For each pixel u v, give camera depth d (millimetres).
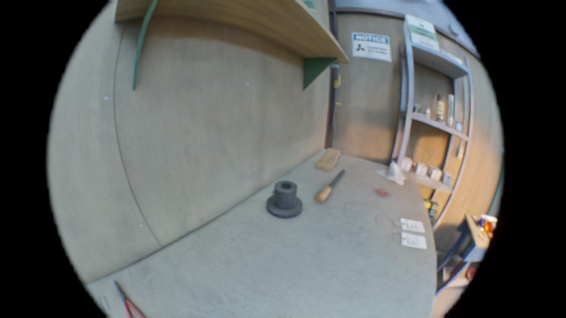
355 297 206
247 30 347
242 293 236
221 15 235
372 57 912
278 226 443
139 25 121
